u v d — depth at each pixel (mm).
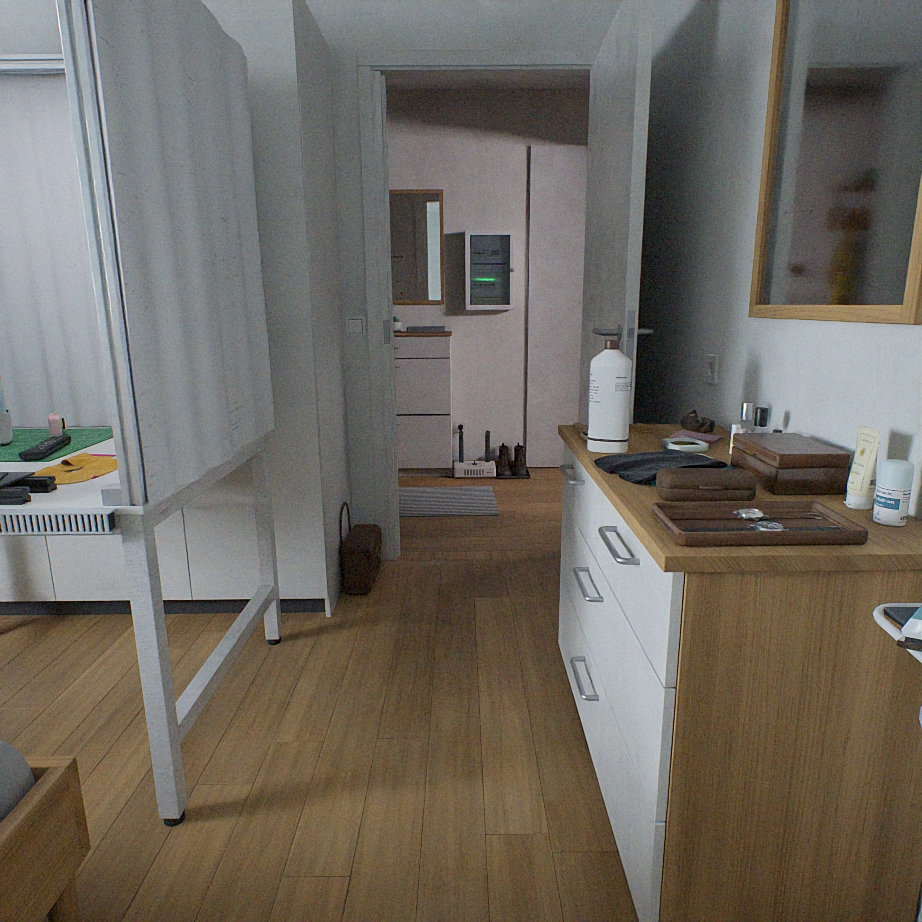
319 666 2123
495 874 1344
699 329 1994
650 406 2516
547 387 4532
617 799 1252
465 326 4453
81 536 2357
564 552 1875
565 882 1324
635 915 1252
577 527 1660
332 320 2541
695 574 913
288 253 2140
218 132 1648
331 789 1583
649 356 2524
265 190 2096
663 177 2332
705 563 899
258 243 1944
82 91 1130
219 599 2481
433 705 1912
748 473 1124
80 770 1655
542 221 4283
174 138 1403
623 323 1942
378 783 1602
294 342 2205
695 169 2016
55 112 1947
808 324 1369
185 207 1451
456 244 4331
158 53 1336
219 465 1723
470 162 4217
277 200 2103
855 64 1180
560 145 4198
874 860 1025
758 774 988
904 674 951
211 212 1617
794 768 986
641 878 1086
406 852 1400
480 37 2518
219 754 1710
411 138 4182
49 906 1034
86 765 1673
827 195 1273
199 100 1546
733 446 1345
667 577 935
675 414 2224
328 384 2454
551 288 4380
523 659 2156
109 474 1537
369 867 1363
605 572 1340
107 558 2377
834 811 1004
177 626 2396
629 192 1861
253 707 1909
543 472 4543
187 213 1458
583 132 4181
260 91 2030
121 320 1217
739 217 1702
